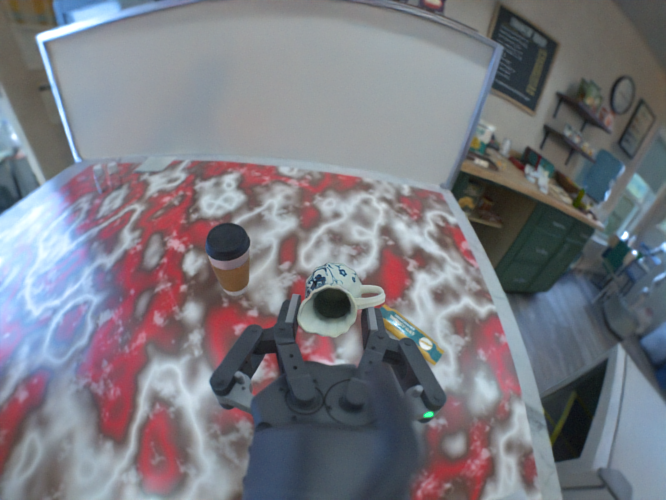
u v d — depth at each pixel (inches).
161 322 11.77
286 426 3.22
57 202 15.75
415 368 5.58
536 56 34.90
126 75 17.45
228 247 11.87
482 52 18.88
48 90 21.32
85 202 17.02
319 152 29.22
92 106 18.61
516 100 44.89
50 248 11.60
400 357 6.36
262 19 16.87
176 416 8.32
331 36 19.12
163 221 17.78
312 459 2.59
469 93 22.95
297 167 28.31
